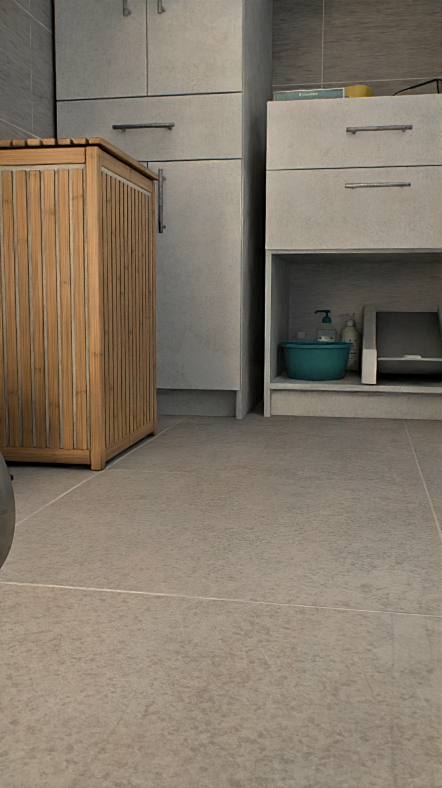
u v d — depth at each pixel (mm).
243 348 2133
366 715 597
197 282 2089
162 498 1260
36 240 1428
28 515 1156
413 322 2488
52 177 1409
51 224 1420
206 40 2010
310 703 615
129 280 1610
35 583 876
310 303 2639
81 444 1460
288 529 1089
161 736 567
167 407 2208
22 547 1004
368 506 1215
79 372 1444
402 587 868
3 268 1449
